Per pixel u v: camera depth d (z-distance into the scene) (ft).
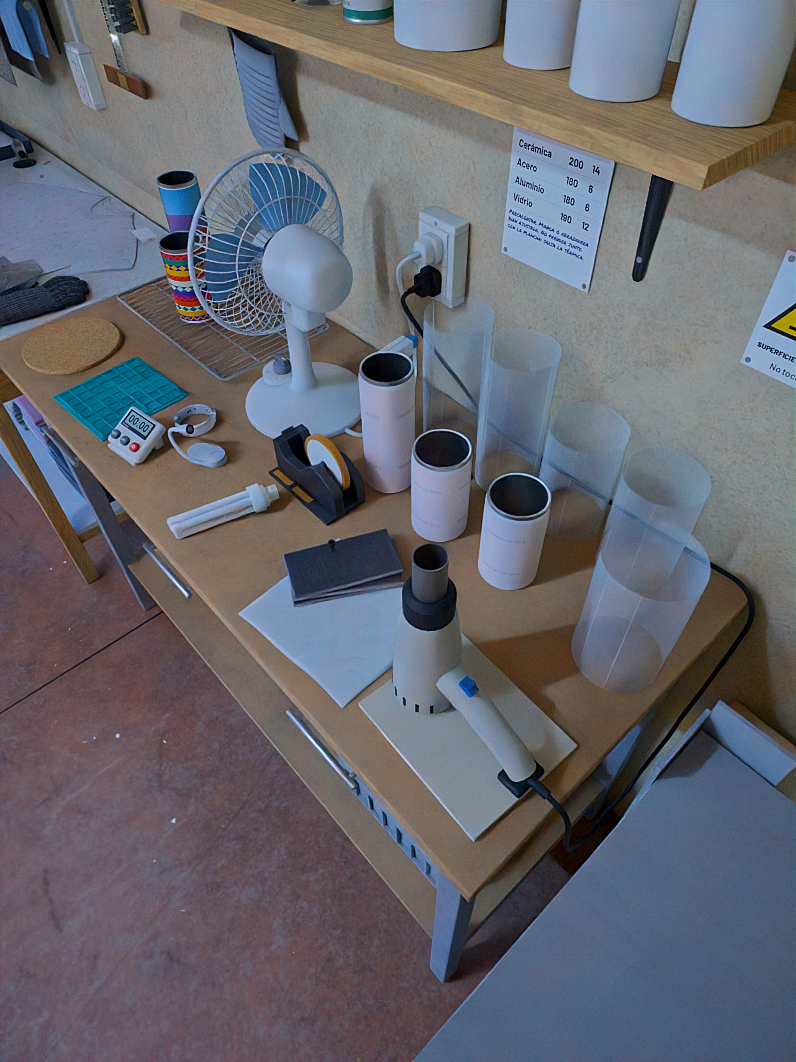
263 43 3.467
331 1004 4.349
